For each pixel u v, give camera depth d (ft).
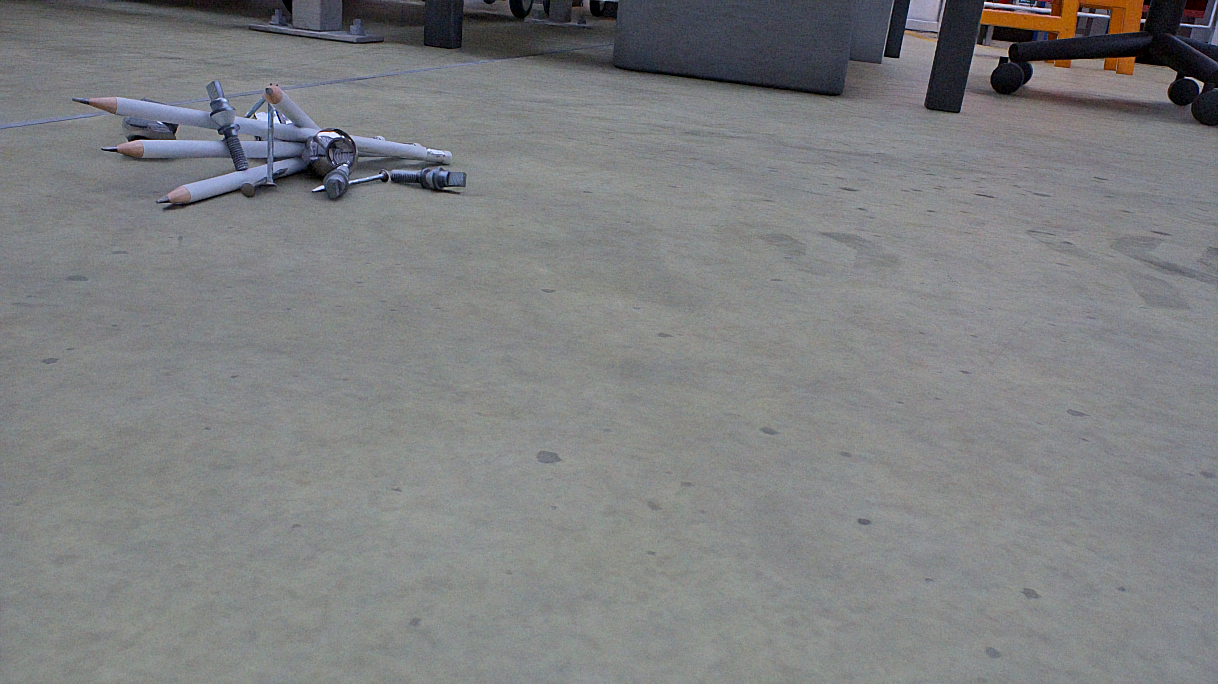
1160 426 0.902
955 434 0.834
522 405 0.798
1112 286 1.398
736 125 2.729
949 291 1.278
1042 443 0.836
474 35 5.320
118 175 1.404
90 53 2.743
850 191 1.914
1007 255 1.518
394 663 0.488
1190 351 1.136
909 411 0.872
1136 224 1.899
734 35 4.020
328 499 0.628
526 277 1.138
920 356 1.018
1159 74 12.391
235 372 0.800
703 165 2.025
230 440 0.689
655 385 0.868
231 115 1.397
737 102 3.346
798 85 4.024
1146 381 1.018
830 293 1.209
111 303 0.919
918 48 12.112
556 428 0.763
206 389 0.764
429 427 0.742
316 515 0.609
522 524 0.624
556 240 1.315
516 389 0.827
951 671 0.528
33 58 2.515
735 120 2.840
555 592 0.559
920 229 1.637
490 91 2.886
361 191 1.470
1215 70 4.638
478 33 5.530
